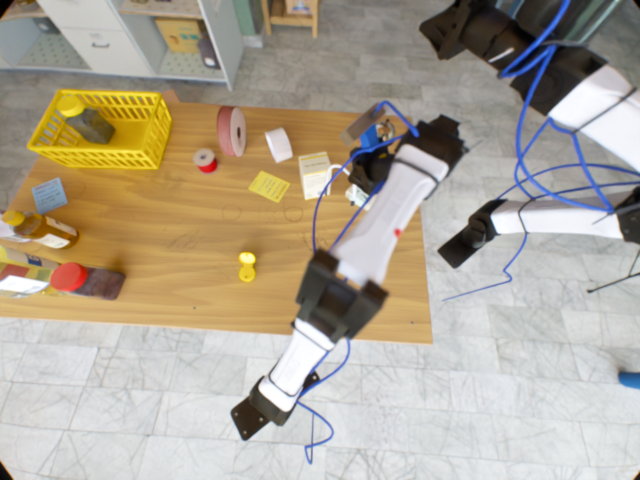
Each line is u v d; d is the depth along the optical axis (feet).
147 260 2.209
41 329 4.407
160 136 2.567
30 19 6.549
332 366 4.279
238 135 2.528
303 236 2.322
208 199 2.446
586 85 1.096
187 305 2.074
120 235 2.290
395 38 7.598
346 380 4.206
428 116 6.448
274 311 2.072
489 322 4.598
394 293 2.146
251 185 2.505
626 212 1.222
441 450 3.885
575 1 1.014
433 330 4.526
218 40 5.684
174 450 3.819
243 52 7.227
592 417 4.093
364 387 4.172
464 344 4.450
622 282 4.931
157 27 6.309
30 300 2.067
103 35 5.495
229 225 2.348
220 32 5.758
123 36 5.485
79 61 6.455
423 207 5.455
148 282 2.138
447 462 3.833
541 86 1.194
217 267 2.198
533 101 1.266
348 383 4.190
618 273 4.996
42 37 6.780
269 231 2.334
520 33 1.218
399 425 3.989
